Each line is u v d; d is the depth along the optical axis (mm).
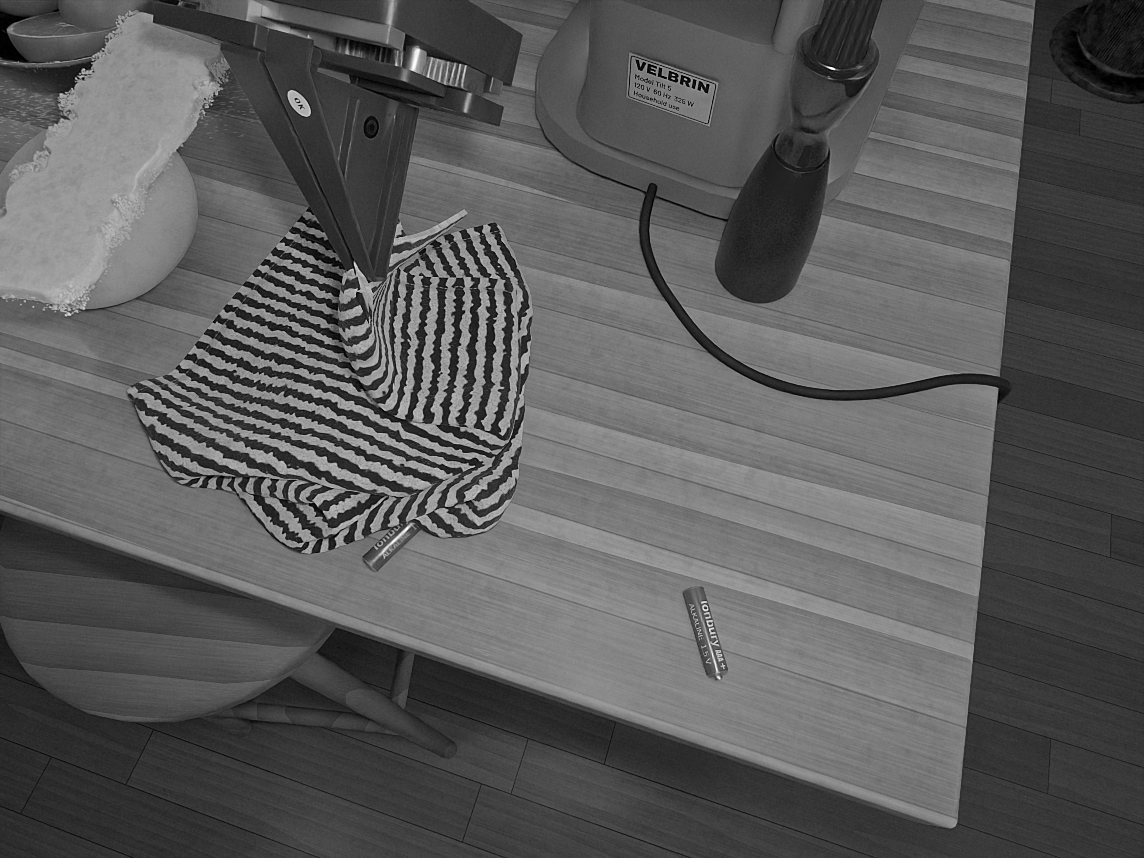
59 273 281
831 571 380
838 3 289
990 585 1279
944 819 335
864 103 465
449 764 1161
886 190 480
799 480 400
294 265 451
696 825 1129
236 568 379
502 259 451
